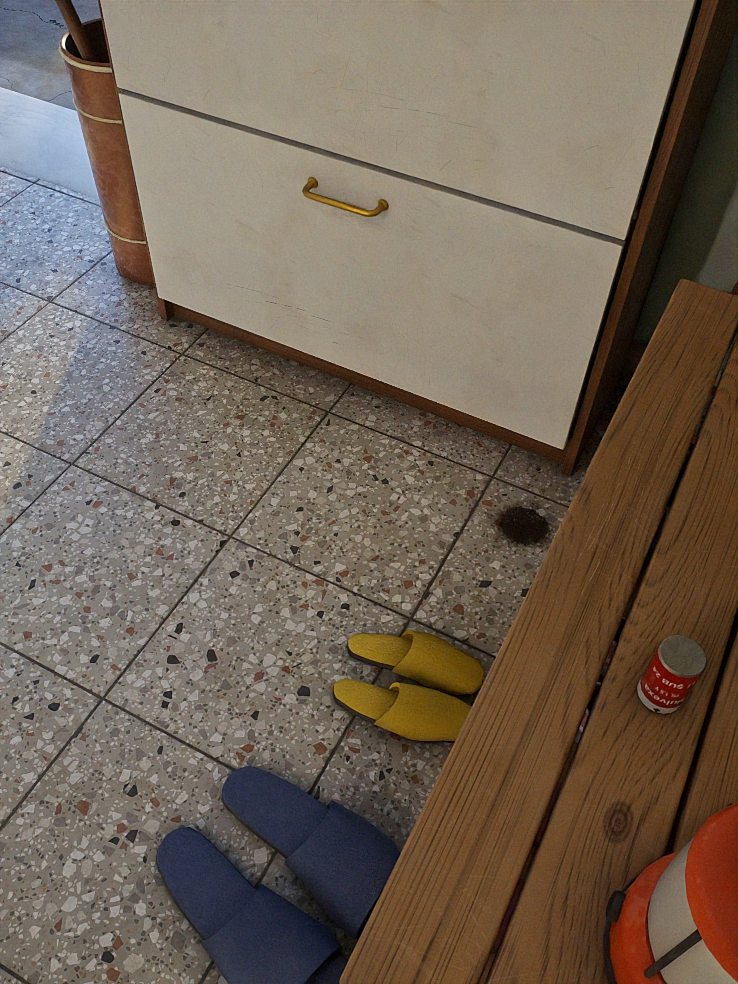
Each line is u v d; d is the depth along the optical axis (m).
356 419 1.471
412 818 1.050
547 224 1.090
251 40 1.107
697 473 0.796
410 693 1.098
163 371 1.534
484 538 1.320
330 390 1.515
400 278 1.262
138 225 1.576
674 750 0.627
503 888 0.564
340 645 1.196
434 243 1.191
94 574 1.259
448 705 1.106
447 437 1.450
